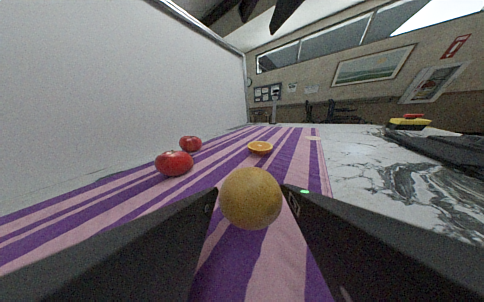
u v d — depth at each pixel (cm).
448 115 163.9
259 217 6.0
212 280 8.2
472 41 128.3
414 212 11.8
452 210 11.7
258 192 6.5
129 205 15.8
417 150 24.3
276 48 231.1
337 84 209.3
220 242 10.5
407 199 13.4
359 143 31.1
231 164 25.1
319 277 8.0
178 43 36.0
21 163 19.7
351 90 204.3
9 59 17.1
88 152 25.7
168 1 30.2
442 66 138.0
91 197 18.1
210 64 48.1
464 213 11.4
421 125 36.6
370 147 28.1
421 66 153.9
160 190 18.5
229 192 7.1
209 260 9.3
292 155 27.1
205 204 6.4
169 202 15.8
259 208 6.1
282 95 274.6
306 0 141.8
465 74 140.8
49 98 20.4
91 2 21.7
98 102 25.2
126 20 25.9
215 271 8.7
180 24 35.2
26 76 18.4
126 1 25.3
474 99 146.6
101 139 26.9
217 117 59.6
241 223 6.2
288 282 7.8
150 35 30.0
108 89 26.0
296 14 162.8
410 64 157.6
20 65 17.9
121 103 28.3
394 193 14.3
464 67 131.2
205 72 47.0
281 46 224.9
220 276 8.4
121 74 27.2
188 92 42.7
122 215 14.3
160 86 34.6
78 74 22.3
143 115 32.7
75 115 23.1
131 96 29.6
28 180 20.6
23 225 14.1
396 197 13.8
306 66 219.7
